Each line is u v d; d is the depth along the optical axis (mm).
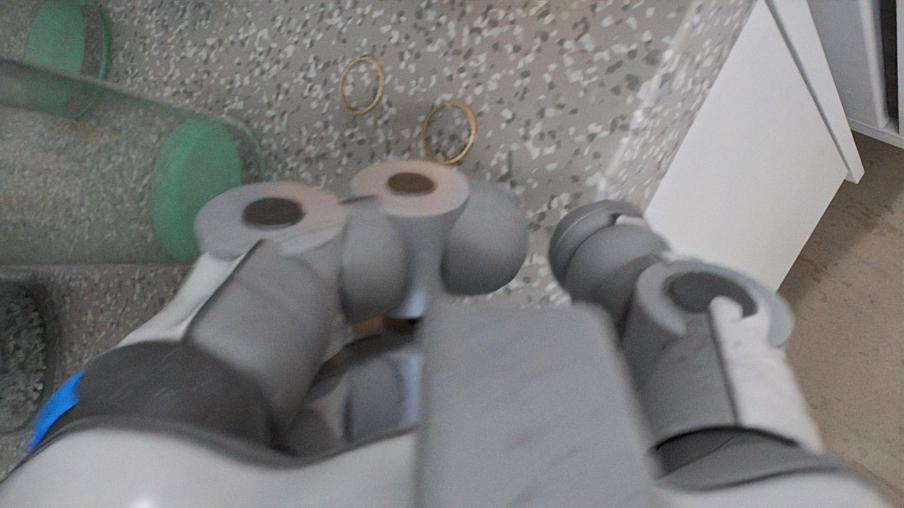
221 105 265
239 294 87
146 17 296
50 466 62
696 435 93
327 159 232
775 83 391
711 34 178
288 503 61
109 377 74
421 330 50
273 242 98
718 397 95
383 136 219
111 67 311
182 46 281
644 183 195
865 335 915
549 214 185
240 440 73
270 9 251
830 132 611
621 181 181
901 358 892
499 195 119
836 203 940
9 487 65
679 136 197
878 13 485
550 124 185
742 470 73
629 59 174
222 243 97
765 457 74
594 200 178
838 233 937
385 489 59
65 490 59
